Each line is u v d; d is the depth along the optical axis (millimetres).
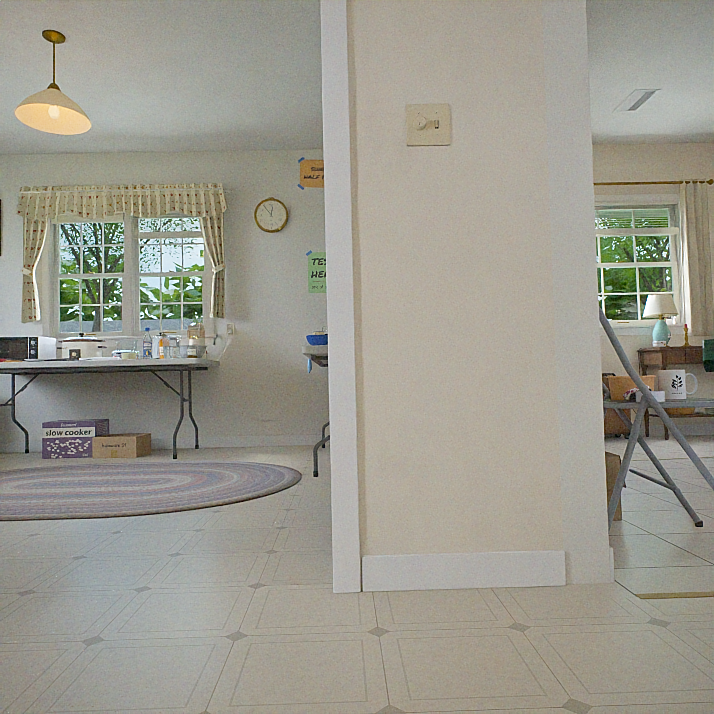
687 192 5034
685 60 3787
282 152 5078
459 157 1535
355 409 1488
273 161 5073
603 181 5117
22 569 1724
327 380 4999
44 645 1209
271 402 4982
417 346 1511
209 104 4226
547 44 1553
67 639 1236
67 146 4900
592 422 1511
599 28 3415
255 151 5075
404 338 1512
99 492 2923
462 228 1527
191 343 4737
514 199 1533
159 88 3982
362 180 1528
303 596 1451
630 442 1700
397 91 1540
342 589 1467
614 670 1051
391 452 1498
